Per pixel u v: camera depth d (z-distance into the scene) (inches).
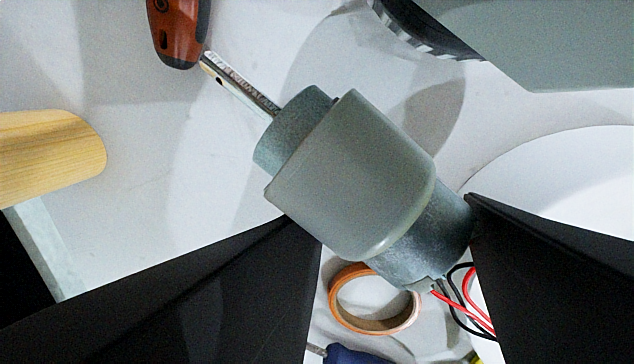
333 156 2.00
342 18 5.14
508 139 5.73
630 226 4.08
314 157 2.00
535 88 2.69
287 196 2.20
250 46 5.53
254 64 5.67
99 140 6.74
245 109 6.09
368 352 9.08
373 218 2.08
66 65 6.12
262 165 2.49
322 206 2.13
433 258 2.23
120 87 6.19
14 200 5.41
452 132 5.80
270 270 2.08
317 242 3.19
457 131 5.78
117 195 7.49
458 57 3.32
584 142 4.79
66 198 7.72
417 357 8.91
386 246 2.19
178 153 6.74
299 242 2.65
